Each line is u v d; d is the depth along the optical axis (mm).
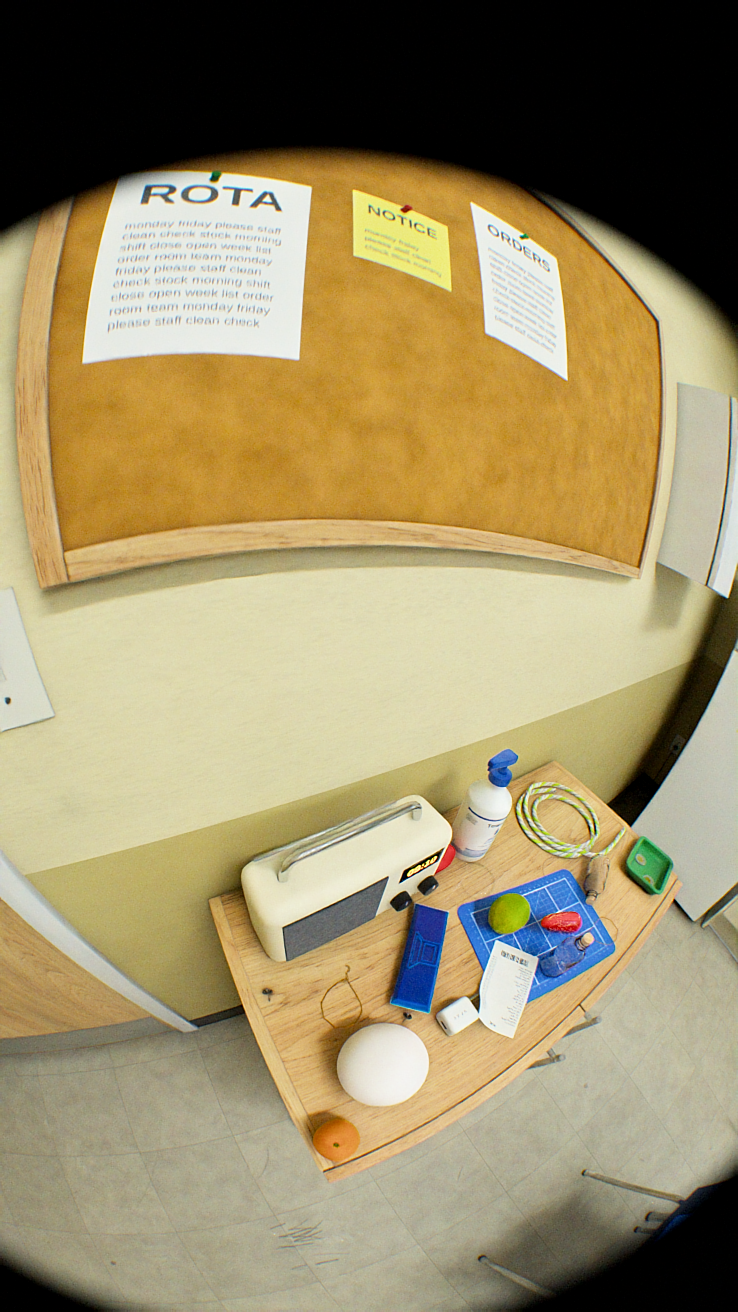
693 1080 474
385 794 540
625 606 548
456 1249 288
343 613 333
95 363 122
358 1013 382
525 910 426
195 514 219
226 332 138
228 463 205
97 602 238
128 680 285
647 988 880
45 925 393
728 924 883
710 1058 504
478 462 266
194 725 339
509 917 423
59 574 196
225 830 443
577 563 389
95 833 362
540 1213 319
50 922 393
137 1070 795
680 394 239
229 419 185
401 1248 329
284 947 382
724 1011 632
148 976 612
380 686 407
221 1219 423
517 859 556
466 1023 342
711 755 931
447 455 253
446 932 465
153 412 162
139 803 364
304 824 502
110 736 307
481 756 601
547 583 419
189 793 385
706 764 959
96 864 388
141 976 602
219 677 321
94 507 187
